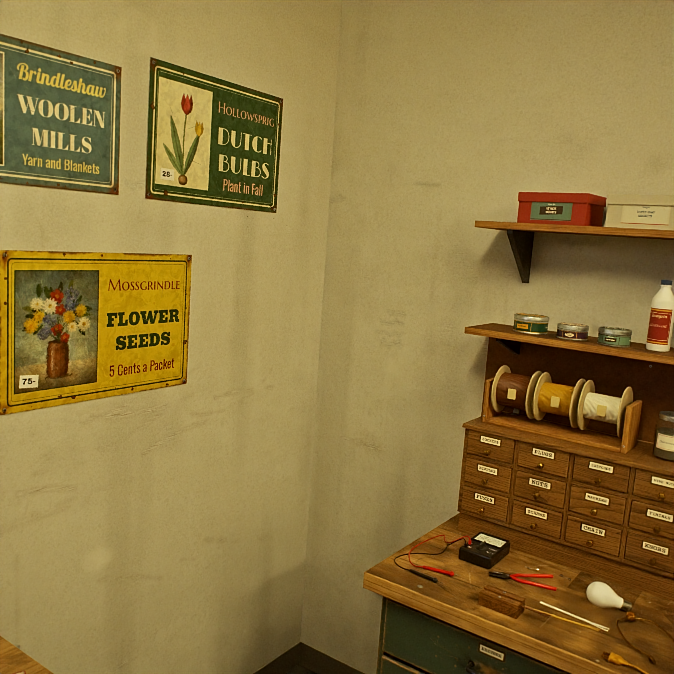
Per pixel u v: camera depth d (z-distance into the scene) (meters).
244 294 2.362
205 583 2.407
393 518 2.610
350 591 2.753
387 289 2.547
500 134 2.256
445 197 2.386
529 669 1.636
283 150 2.419
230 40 2.154
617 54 2.035
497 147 2.266
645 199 1.851
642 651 1.566
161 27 1.944
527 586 1.845
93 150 1.824
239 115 2.224
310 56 2.463
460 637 1.736
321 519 2.810
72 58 1.741
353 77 2.561
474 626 1.683
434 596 1.758
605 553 1.901
